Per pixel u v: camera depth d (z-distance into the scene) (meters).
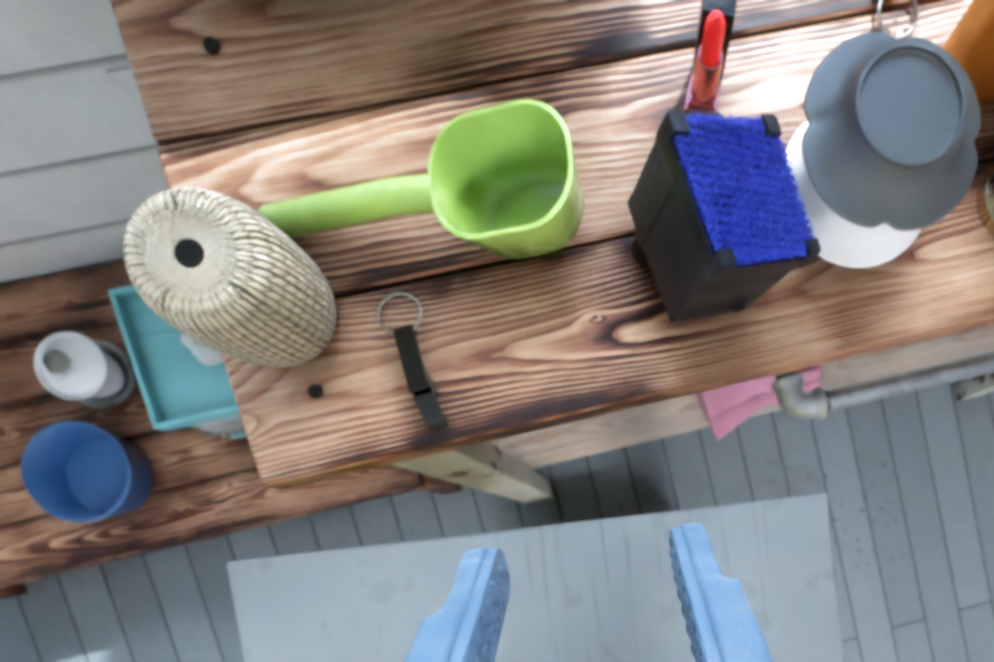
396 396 0.335
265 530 1.141
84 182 0.696
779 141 0.288
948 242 0.359
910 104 0.268
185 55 0.311
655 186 0.283
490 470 0.643
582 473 1.190
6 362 0.835
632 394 0.348
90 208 0.738
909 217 0.287
